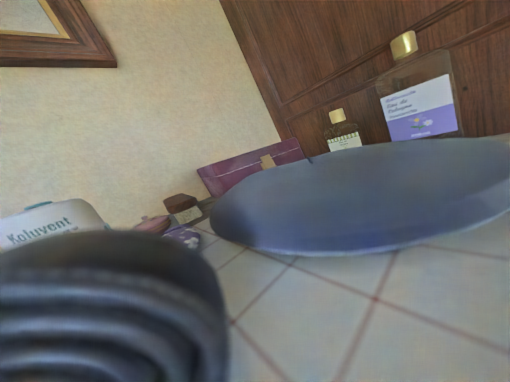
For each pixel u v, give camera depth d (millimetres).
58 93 318
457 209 72
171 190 413
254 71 528
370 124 386
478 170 88
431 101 202
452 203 73
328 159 182
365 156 149
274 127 609
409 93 211
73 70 331
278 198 118
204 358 58
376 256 92
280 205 110
